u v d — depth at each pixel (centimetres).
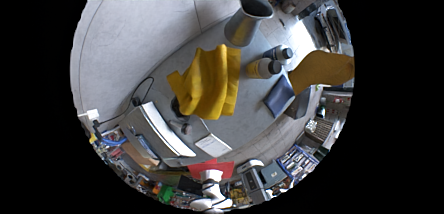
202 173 32.1
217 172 32.7
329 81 5.3
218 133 30.2
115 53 10.9
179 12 16.7
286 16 124.0
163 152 20.0
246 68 30.2
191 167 34.8
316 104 110.3
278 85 29.8
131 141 19.8
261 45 32.3
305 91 79.8
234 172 101.8
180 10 16.3
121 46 11.4
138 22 11.0
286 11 114.9
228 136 30.0
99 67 7.8
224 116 30.7
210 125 30.4
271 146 106.9
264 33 120.4
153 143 20.3
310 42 121.0
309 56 12.2
